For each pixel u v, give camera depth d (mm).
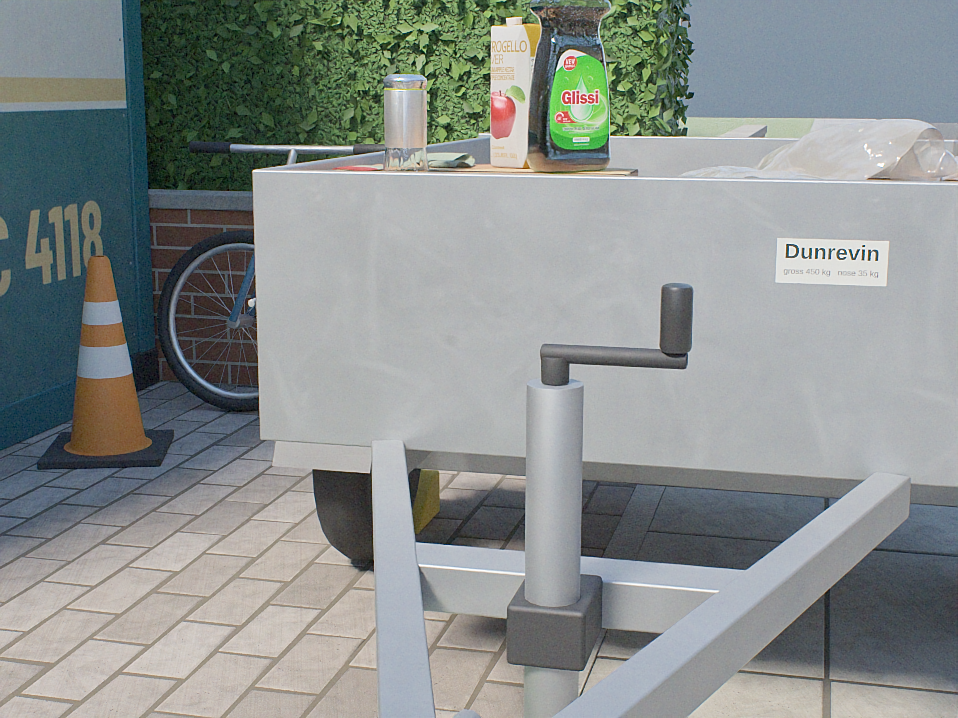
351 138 3829
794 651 2075
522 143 1849
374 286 1655
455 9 3712
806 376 1551
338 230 1652
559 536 1131
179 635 2130
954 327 1502
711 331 1567
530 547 1143
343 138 3857
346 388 1689
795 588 1239
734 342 1563
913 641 2115
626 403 1607
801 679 1981
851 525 1367
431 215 1621
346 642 2103
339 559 2475
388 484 1499
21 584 2345
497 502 2813
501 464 2382
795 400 1559
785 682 1971
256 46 3845
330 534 2336
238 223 3811
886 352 1524
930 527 2663
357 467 2188
